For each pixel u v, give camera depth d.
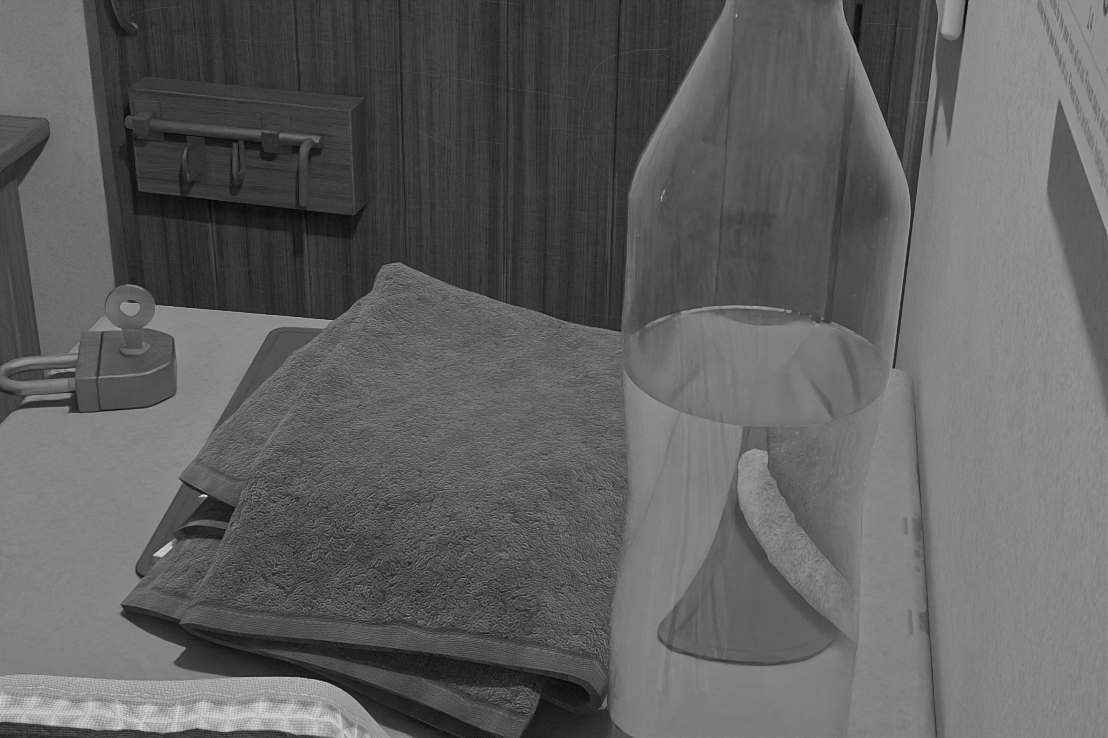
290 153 2.066
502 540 0.572
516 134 2.039
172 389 0.773
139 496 0.697
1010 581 0.453
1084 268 0.381
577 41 1.967
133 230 2.238
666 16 1.927
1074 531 0.365
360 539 0.588
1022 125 0.511
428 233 2.129
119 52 2.124
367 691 0.571
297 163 2.072
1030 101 0.497
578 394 0.644
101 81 2.261
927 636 0.623
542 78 1.999
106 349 0.778
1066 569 0.371
